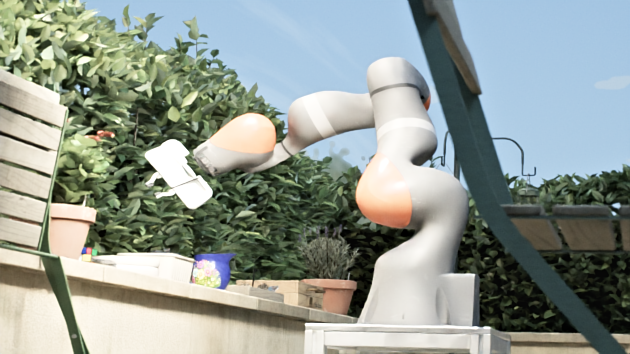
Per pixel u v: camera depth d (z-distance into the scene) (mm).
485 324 6333
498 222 1345
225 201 5246
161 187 4806
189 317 3685
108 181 4583
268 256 6143
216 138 3703
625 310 6338
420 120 3532
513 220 1405
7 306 2797
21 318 2849
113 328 3253
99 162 3179
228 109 5104
